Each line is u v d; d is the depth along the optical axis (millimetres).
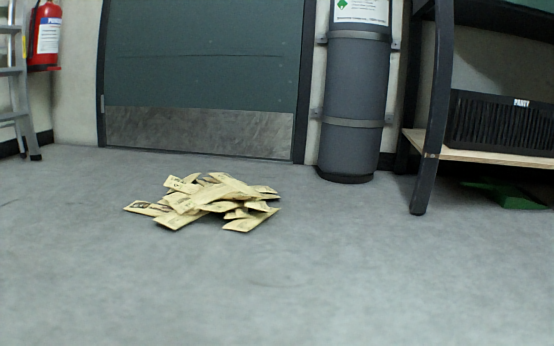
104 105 1479
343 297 544
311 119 1345
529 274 561
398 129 1294
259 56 1292
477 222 852
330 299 538
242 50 1292
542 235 739
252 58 1299
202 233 774
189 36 1312
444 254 686
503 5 678
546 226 794
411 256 685
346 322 472
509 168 1242
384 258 680
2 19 1068
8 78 1131
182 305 502
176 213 816
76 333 386
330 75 1103
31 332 359
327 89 1130
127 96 1444
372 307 511
